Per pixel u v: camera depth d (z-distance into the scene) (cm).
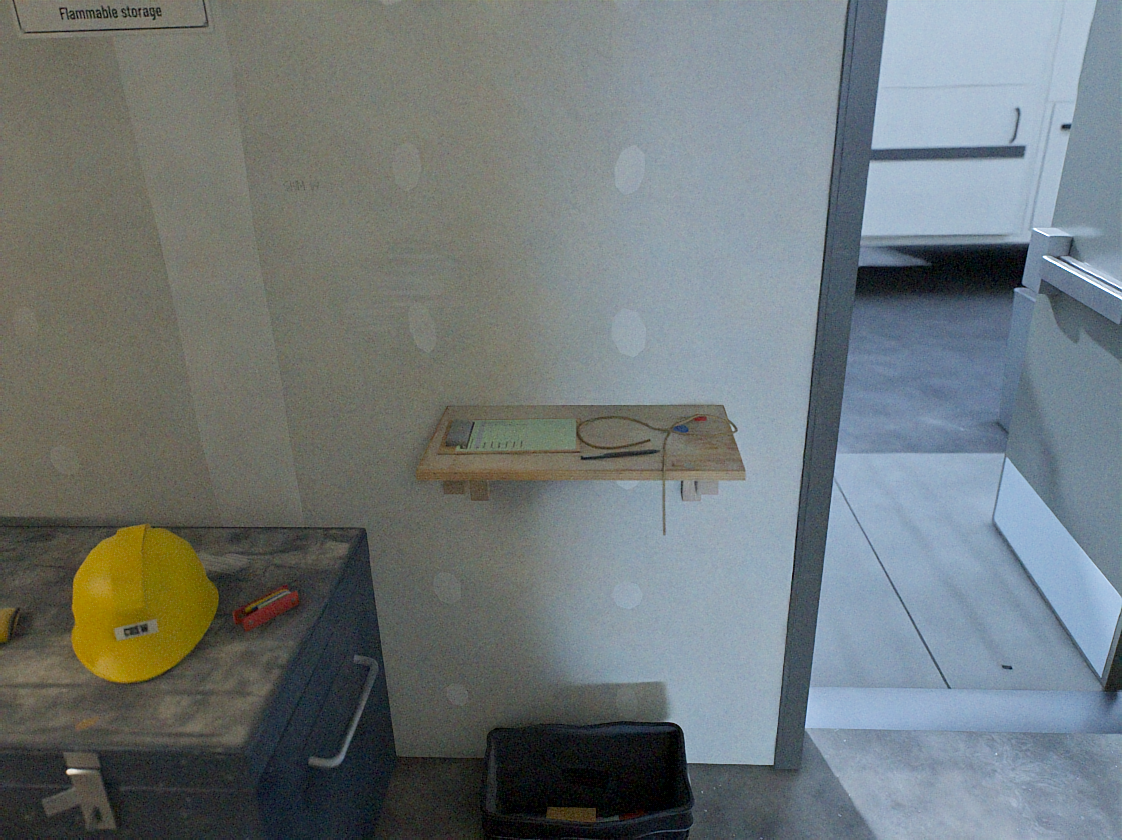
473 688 196.8
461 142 148.2
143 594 129.1
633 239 153.2
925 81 514.5
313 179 152.2
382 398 168.7
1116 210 221.3
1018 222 550.6
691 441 149.0
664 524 139.9
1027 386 274.3
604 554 180.2
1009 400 373.2
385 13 140.6
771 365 161.2
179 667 130.4
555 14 139.2
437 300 159.9
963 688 223.4
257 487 178.5
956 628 247.0
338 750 139.7
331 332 163.7
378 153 149.7
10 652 135.0
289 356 166.2
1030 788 192.3
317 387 168.5
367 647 170.4
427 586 186.1
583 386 165.2
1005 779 194.9
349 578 158.8
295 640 135.9
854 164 144.7
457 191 151.6
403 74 144.3
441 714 200.5
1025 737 206.7
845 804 189.5
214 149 151.1
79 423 174.9
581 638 189.3
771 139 145.0
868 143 143.3
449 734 202.9
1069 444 243.7
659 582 182.2
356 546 163.4
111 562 131.0
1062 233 248.9
